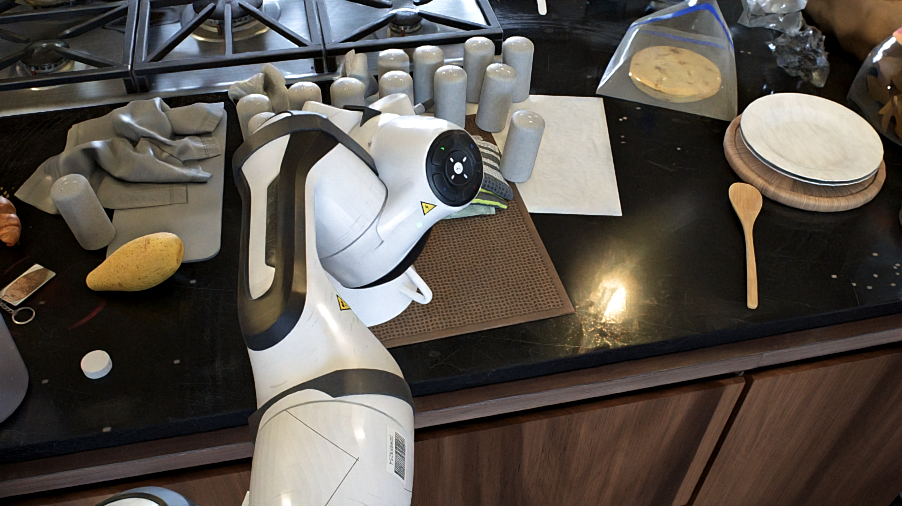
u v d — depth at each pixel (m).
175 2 1.378
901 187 1.148
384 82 1.128
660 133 1.221
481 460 1.007
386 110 0.907
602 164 1.166
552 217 1.087
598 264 1.029
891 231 1.084
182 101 1.250
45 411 0.859
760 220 1.093
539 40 1.395
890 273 1.030
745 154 1.161
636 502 1.197
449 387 0.918
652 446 1.080
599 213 1.094
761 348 0.975
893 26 1.301
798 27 1.451
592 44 1.390
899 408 1.170
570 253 1.041
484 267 1.017
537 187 1.128
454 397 0.917
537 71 1.328
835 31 1.388
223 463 1.250
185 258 1.014
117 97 1.244
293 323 0.566
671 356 0.964
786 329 0.987
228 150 1.169
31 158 1.148
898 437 1.245
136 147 1.135
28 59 1.264
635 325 0.961
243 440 0.872
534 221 1.081
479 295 0.984
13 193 1.096
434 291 0.987
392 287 0.943
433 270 1.011
